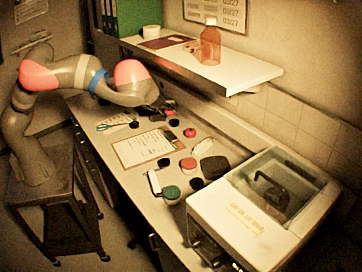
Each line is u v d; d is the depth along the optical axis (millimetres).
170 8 1170
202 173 1103
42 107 2758
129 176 1100
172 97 1398
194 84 1251
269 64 828
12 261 1471
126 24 1134
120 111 1544
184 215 928
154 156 1193
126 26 1139
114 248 1739
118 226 1905
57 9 2290
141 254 1704
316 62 684
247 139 1024
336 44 596
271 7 728
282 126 893
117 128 1397
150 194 1016
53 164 1310
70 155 1406
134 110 1515
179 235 858
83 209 1684
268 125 951
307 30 660
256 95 944
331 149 741
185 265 763
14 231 1749
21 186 1193
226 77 740
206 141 1204
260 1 751
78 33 2613
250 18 822
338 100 667
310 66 709
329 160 761
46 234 1555
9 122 989
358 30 506
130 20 1135
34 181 1194
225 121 1099
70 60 820
